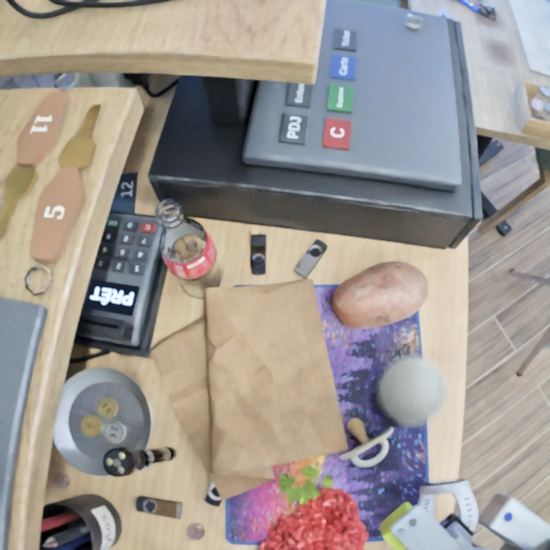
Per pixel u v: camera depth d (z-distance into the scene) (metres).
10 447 0.202
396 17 0.533
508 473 1.340
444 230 0.491
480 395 1.437
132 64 0.289
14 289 0.240
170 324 0.509
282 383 0.465
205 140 0.485
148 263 0.496
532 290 1.564
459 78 0.521
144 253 0.496
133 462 0.307
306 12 0.288
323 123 0.468
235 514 0.434
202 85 0.514
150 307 0.493
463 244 0.542
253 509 0.436
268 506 0.437
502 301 1.551
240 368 0.470
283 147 0.458
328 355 0.491
